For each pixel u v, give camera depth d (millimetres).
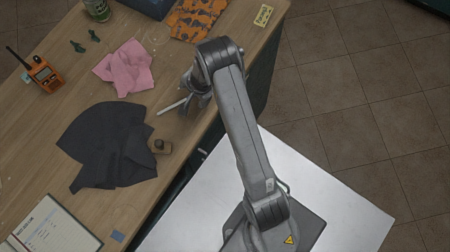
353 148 1981
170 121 1067
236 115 586
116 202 987
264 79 1507
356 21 2265
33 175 1017
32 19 2310
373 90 2099
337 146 1986
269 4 1206
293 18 2281
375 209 1041
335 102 2077
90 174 1008
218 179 1078
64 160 1030
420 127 2017
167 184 1008
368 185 1910
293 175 1079
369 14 2282
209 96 929
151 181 1006
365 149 1978
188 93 1097
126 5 1207
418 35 2222
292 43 2217
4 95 1105
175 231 1028
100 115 1074
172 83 1110
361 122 2032
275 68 2160
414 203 1874
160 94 1098
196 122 1064
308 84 2119
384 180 1917
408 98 2078
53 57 1149
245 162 615
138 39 1167
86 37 1173
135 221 969
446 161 1947
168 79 1115
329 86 2113
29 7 2343
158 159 1027
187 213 1045
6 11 2335
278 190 674
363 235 1017
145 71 1121
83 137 1051
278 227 710
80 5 1217
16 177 1015
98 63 1139
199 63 568
